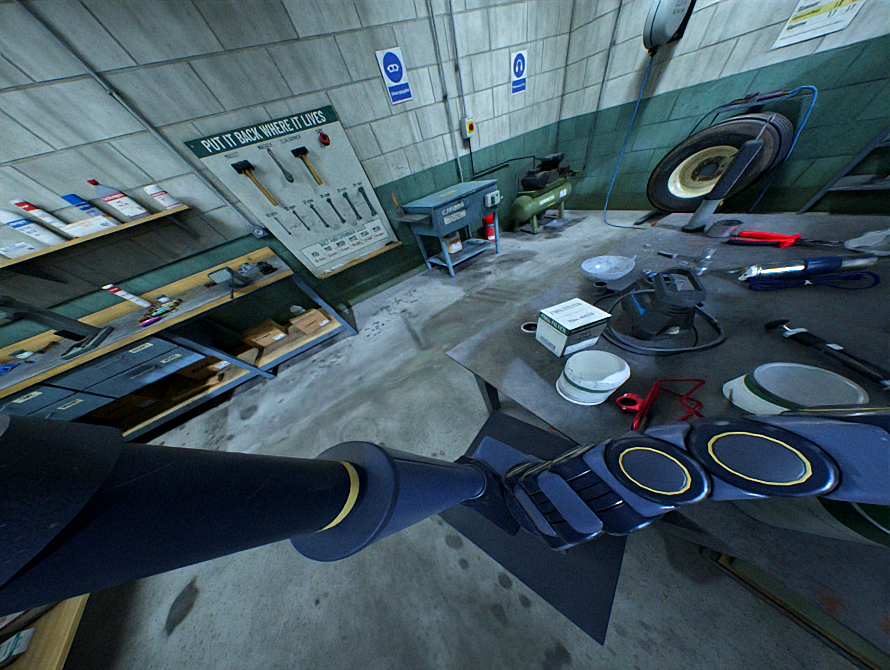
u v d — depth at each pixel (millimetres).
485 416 1251
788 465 128
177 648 867
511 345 592
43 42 973
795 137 1571
